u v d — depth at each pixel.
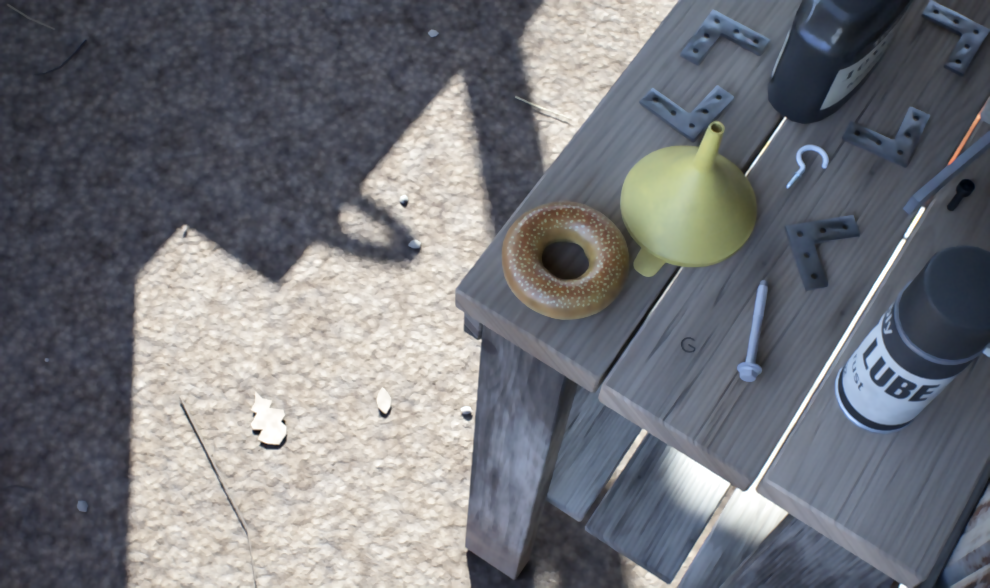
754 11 1.174
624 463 1.906
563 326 1.030
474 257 2.043
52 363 1.938
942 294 0.832
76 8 2.219
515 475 1.414
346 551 1.833
